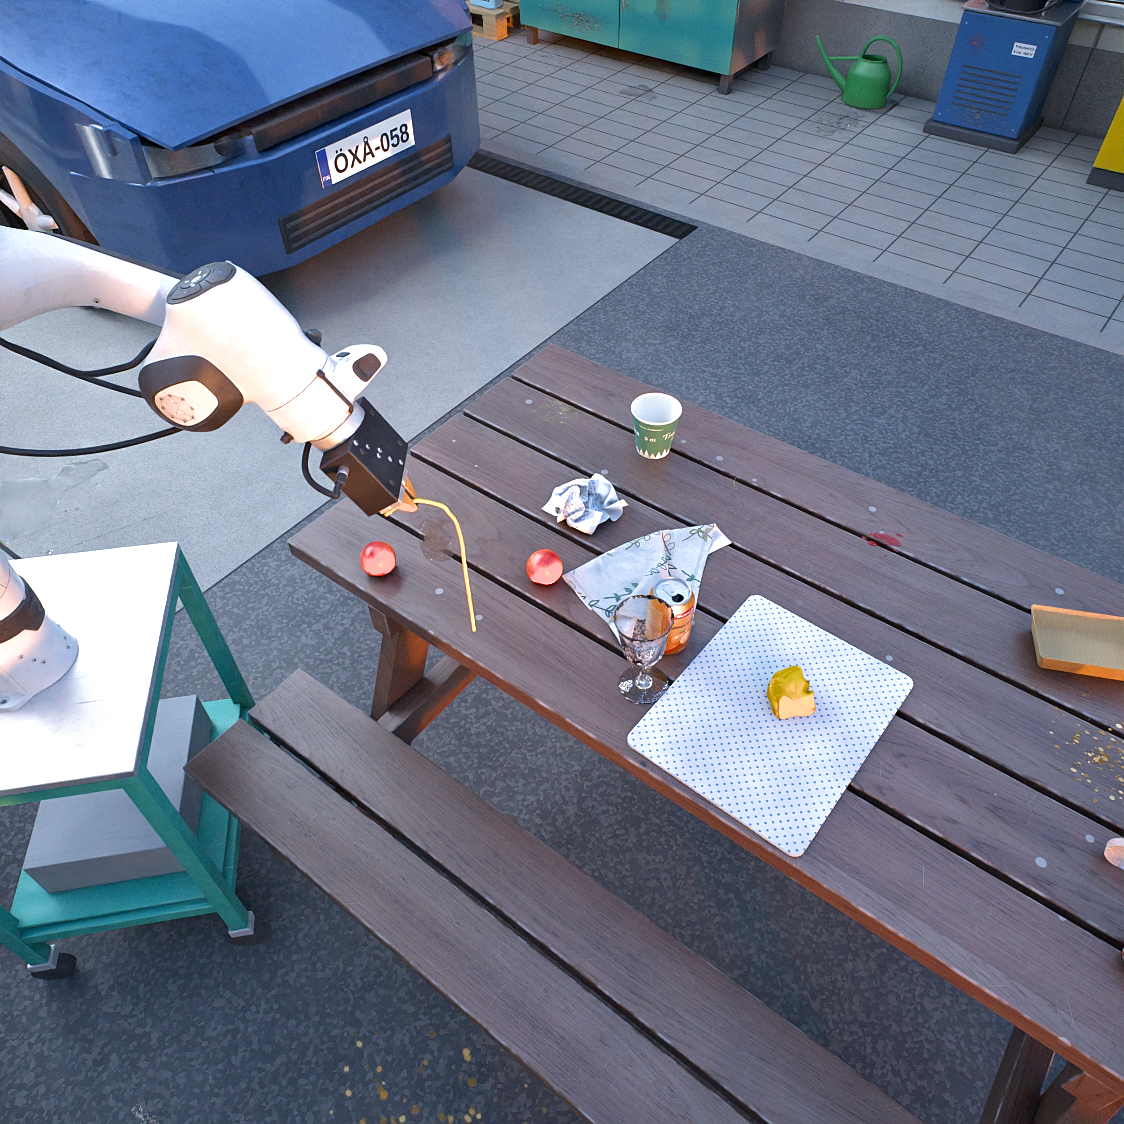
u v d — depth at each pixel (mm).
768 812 1132
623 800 1934
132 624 1414
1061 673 1280
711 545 1455
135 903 1571
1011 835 1115
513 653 1310
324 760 1519
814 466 1587
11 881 1826
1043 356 3041
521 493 1544
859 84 4427
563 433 1654
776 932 1743
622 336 3148
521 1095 1559
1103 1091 970
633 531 1479
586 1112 1168
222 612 2301
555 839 1874
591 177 3998
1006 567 1419
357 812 1454
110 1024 1644
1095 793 1153
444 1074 1582
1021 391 2911
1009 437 2754
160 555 1515
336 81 2941
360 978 1691
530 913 1341
